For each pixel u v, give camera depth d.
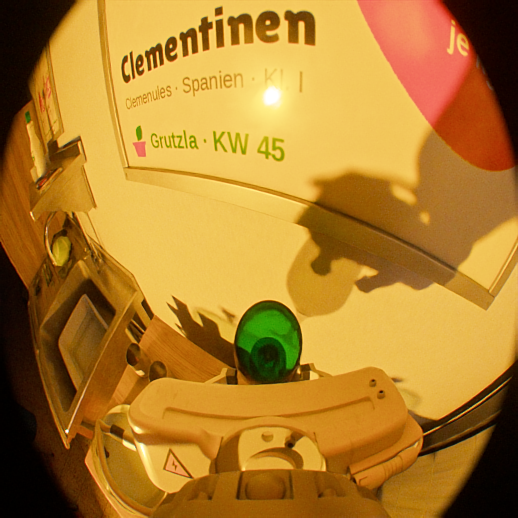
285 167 0.188
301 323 0.336
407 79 0.089
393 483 0.427
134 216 0.399
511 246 0.071
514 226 0.062
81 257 0.794
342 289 0.254
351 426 0.088
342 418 0.100
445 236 0.133
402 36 0.071
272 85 0.146
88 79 0.213
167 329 0.535
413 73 0.083
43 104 0.340
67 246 0.744
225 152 0.206
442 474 0.209
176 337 0.522
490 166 0.067
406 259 0.168
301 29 0.107
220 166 0.219
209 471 0.078
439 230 0.135
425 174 0.121
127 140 0.257
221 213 0.275
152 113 0.209
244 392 0.137
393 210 0.157
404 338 0.246
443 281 0.152
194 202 0.286
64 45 0.160
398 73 0.091
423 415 0.361
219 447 0.087
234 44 0.133
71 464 0.654
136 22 0.129
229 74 0.153
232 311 0.417
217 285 0.385
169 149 0.234
